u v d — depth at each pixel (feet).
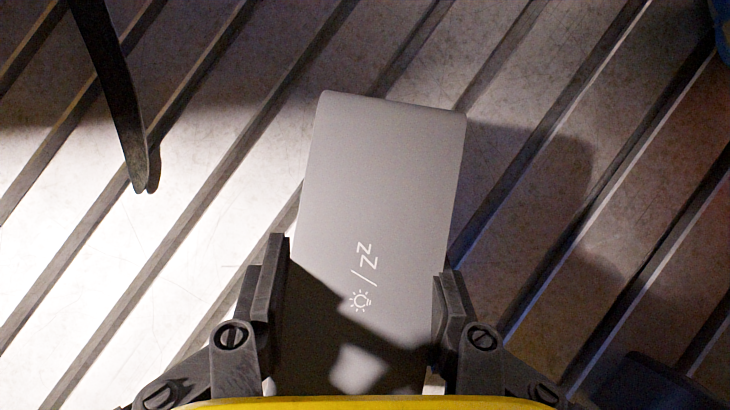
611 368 0.695
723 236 0.697
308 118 0.722
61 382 0.722
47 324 0.721
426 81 0.719
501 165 0.711
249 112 0.725
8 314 0.723
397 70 0.760
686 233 0.700
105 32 0.711
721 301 0.727
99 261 0.722
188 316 0.715
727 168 0.709
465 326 0.388
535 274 0.742
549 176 0.708
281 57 0.726
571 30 0.715
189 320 0.715
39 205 0.728
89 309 0.720
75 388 0.719
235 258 0.717
